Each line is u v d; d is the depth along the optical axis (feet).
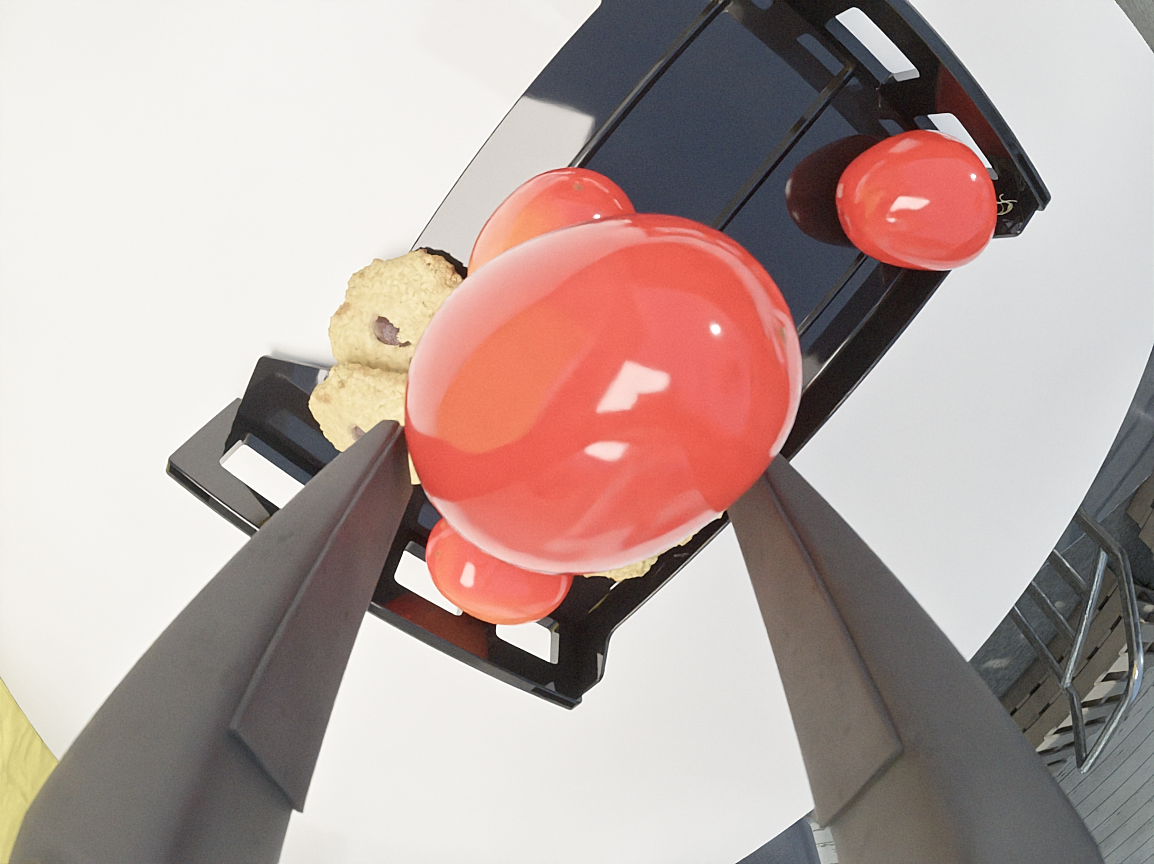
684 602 1.047
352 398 0.680
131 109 0.602
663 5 0.586
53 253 0.689
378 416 0.684
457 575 0.692
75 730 1.580
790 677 0.225
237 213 0.713
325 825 1.604
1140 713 5.325
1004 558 1.063
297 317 0.792
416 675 1.135
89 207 0.666
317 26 0.597
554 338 0.217
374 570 0.274
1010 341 0.829
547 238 0.255
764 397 0.217
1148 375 3.003
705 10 0.586
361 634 1.080
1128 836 3.740
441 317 0.279
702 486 0.228
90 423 0.853
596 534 0.248
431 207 0.733
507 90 0.666
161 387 0.829
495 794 1.390
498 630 1.069
